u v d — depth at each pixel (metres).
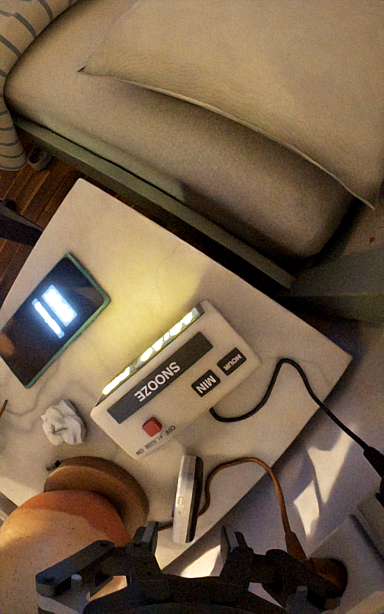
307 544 0.167
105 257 0.279
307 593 0.074
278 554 0.110
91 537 0.165
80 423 0.257
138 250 0.277
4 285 0.922
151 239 0.276
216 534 0.290
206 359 0.206
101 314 0.278
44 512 0.172
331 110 0.228
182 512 0.210
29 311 0.274
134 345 0.275
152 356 0.217
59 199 0.913
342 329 0.376
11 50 0.338
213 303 0.271
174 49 0.242
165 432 0.209
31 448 0.282
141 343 0.275
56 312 0.271
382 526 0.115
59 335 0.271
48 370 0.281
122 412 0.204
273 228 0.363
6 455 0.284
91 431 0.277
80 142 0.487
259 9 0.217
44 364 0.272
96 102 0.368
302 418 0.262
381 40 0.206
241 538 0.141
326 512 0.180
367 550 0.112
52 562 0.132
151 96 0.356
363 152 0.236
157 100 0.355
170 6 0.228
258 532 0.231
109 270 0.279
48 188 0.917
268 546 0.202
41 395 0.282
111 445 0.275
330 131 0.238
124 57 0.262
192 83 0.266
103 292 0.271
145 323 0.275
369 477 0.169
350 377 0.287
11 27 0.306
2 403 0.285
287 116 0.249
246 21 0.219
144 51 0.250
